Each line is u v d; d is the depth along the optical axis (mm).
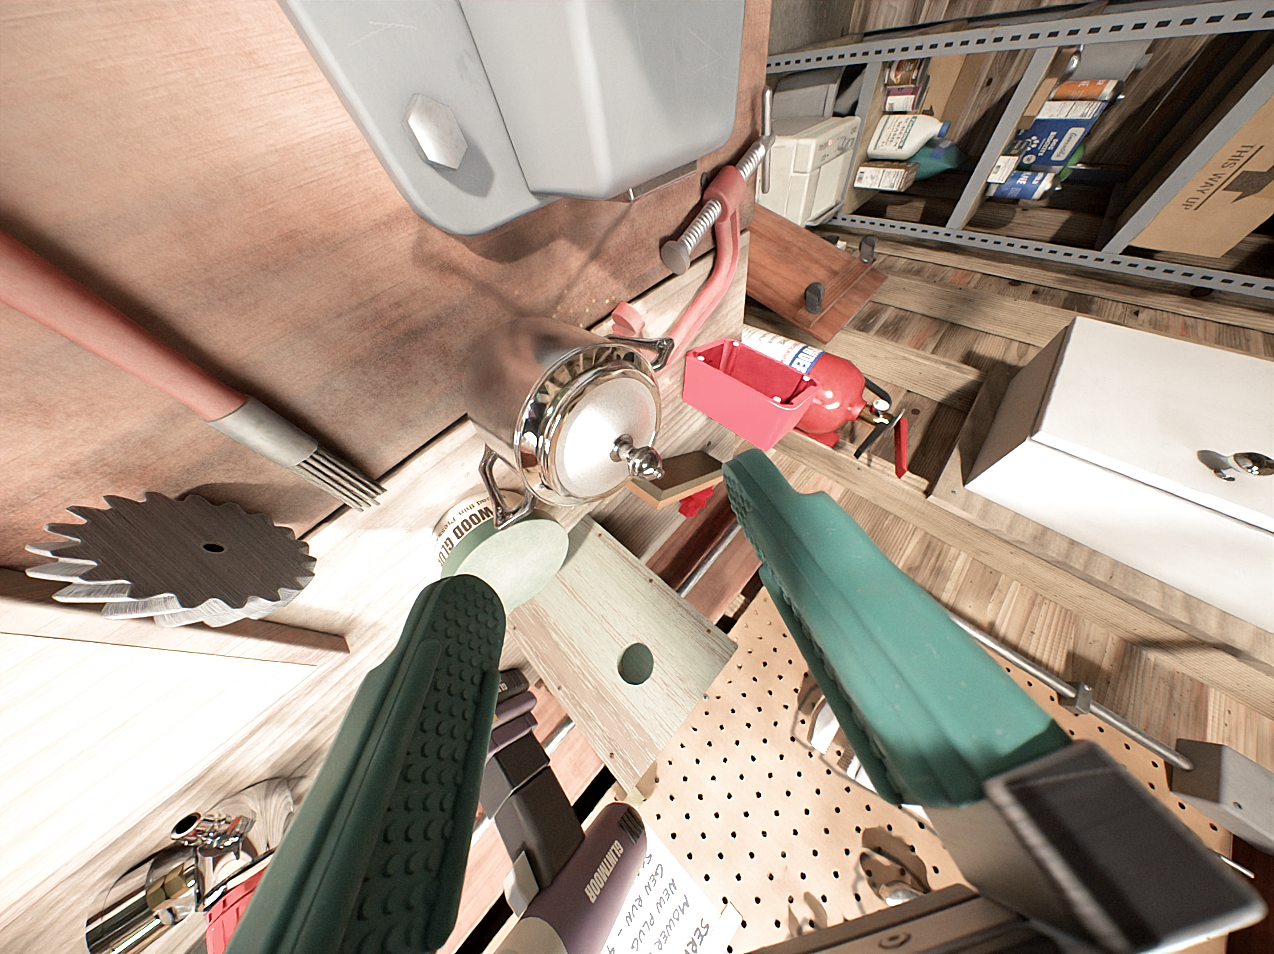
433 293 129
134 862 150
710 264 249
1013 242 893
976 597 521
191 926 199
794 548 54
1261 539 304
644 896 311
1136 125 1048
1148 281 811
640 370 146
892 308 995
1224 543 327
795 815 330
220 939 139
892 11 1226
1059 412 396
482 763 68
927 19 1186
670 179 119
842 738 361
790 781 347
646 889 314
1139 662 440
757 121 203
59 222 65
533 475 133
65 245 67
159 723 119
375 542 166
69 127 61
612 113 84
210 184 77
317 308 105
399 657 66
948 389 723
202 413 90
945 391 730
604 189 99
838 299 796
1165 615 380
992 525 473
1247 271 866
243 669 133
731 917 294
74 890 135
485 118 102
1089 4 836
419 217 112
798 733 370
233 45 70
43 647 87
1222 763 273
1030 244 872
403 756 54
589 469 143
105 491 90
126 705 108
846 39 1190
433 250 121
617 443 141
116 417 85
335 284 105
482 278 139
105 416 83
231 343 94
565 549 232
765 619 446
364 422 134
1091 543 428
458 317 141
